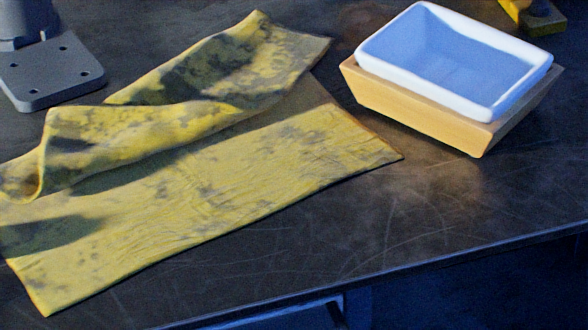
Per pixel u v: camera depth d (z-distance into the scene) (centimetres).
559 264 171.9
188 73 88.8
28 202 78.4
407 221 77.6
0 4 89.2
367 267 74.5
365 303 79.2
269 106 85.9
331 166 81.5
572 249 172.4
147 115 84.7
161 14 97.0
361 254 75.4
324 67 90.8
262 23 93.7
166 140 82.4
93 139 83.3
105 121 84.4
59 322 71.6
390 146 83.1
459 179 80.6
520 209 78.2
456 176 80.8
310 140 84.0
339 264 74.8
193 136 83.0
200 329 75.5
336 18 95.8
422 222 77.5
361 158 82.3
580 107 86.3
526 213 77.9
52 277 74.3
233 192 80.0
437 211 78.2
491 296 167.5
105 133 83.8
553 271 170.9
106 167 80.9
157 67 91.3
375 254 75.4
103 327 71.2
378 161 82.0
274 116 86.2
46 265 75.2
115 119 84.6
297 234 76.9
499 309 165.6
